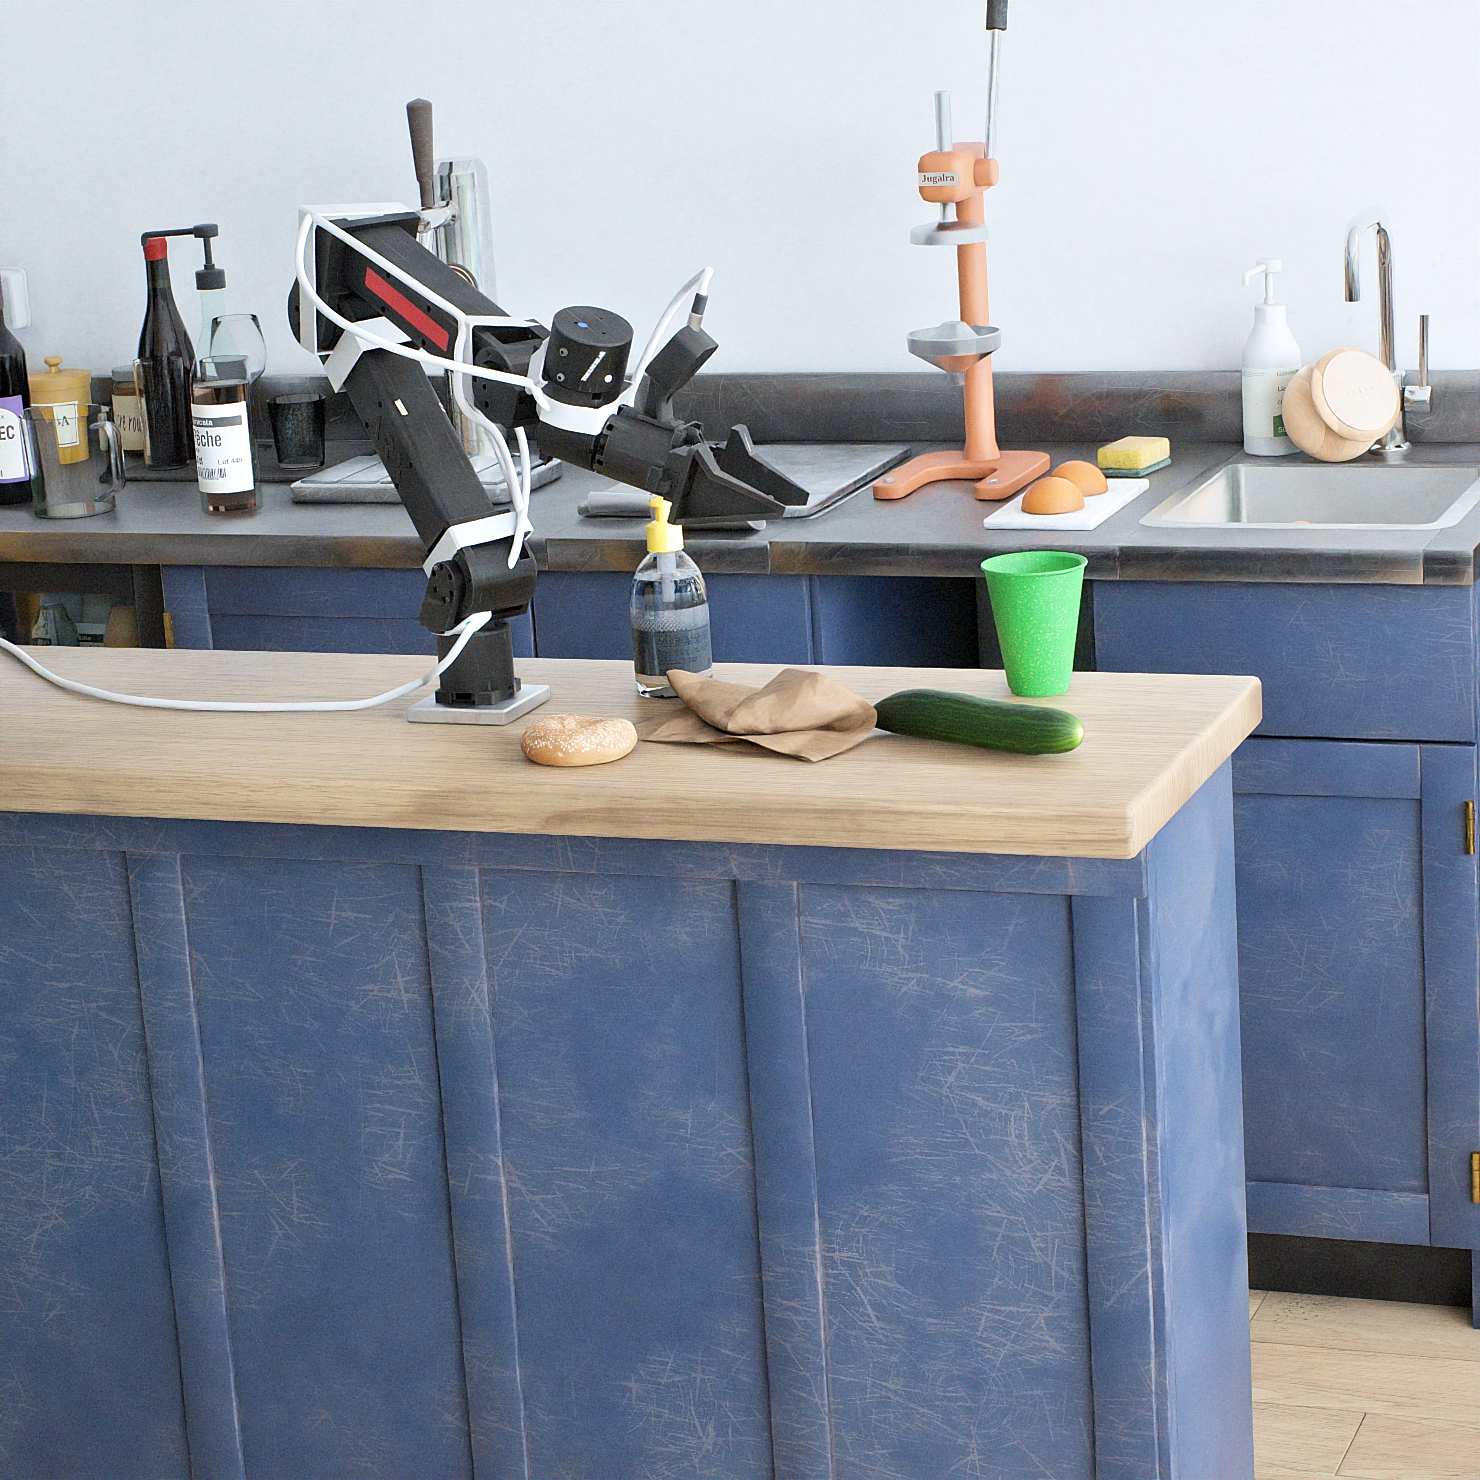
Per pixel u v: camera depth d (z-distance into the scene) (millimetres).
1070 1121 2917
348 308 3119
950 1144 2958
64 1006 3219
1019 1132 2934
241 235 5264
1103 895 2853
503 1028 3073
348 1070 3135
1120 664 4309
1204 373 4812
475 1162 3107
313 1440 3241
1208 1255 3049
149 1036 3189
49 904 3198
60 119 5319
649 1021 3024
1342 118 4688
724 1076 3013
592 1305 3109
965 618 4959
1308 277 4752
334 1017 3127
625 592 4505
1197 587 4254
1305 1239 4490
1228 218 4770
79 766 3028
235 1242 3218
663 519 3103
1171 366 4843
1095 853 2736
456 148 5117
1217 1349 3087
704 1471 3111
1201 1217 3024
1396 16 4634
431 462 3082
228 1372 3247
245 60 5195
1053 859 2860
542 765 2938
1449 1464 4043
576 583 4524
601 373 2876
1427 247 4691
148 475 5043
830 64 4903
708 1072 3017
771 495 2933
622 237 5065
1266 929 4332
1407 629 4181
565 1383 3137
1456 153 4650
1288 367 4686
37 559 4755
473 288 3040
